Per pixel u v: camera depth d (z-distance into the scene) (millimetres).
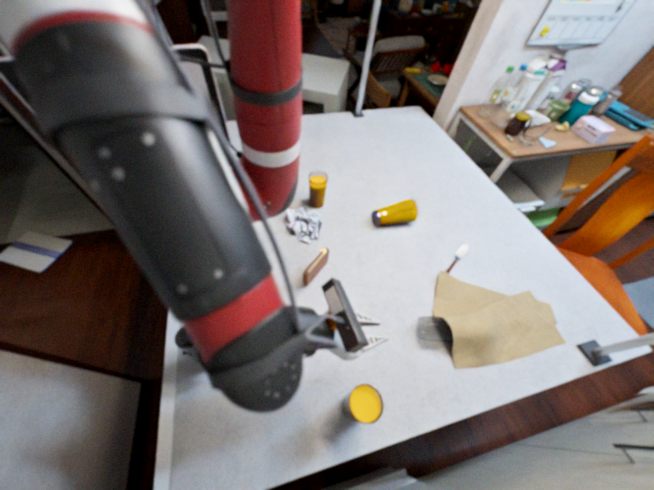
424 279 814
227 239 177
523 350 698
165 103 153
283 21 261
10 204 1896
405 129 1339
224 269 175
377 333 705
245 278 185
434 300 771
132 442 1095
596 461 757
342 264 830
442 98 1393
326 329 407
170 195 156
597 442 888
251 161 431
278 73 303
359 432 572
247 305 189
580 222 1917
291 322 223
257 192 476
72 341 1370
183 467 522
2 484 614
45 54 132
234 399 211
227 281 177
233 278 179
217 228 172
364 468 1131
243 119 364
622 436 877
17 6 129
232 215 183
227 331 184
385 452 1168
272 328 201
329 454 547
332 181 1066
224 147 180
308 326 376
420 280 811
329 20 5047
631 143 1218
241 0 255
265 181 460
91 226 1819
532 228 971
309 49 4089
